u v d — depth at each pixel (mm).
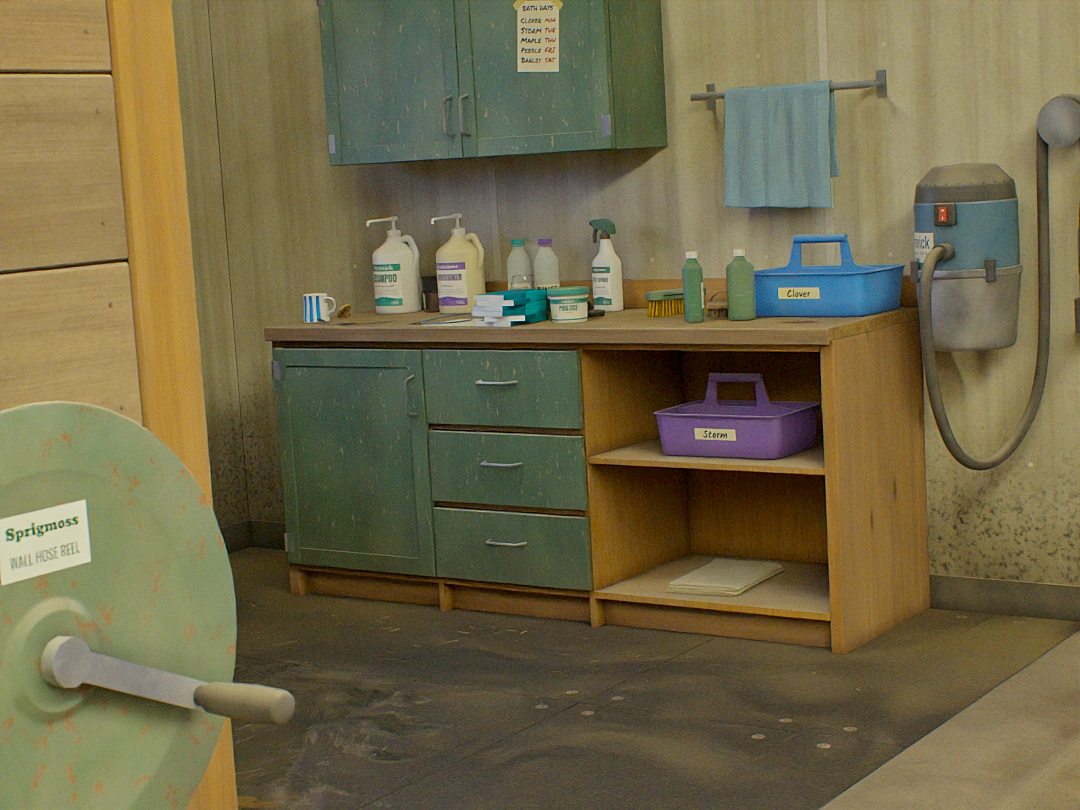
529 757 4469
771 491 5897
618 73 5701
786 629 5345
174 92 1985
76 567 1524
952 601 5618
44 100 1846
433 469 5888
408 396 5850
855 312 5313
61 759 1517
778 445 5338
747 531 5966
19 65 1820
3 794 1471
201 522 1635
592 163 6115
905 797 4050
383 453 5995
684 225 5956
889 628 5428
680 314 5744
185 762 1627
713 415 5406
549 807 4117
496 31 5865
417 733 4710
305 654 5545
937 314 5210
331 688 5165
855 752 4365
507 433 5719
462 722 4780
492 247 6384
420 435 5893
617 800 4136
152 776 1596
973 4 5332
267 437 7088
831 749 4396
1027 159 5308
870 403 5284
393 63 6107
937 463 5589
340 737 4714
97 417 1535
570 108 5753
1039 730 4462
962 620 5489
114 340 1928
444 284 6265
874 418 5308
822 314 5373
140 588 1582
